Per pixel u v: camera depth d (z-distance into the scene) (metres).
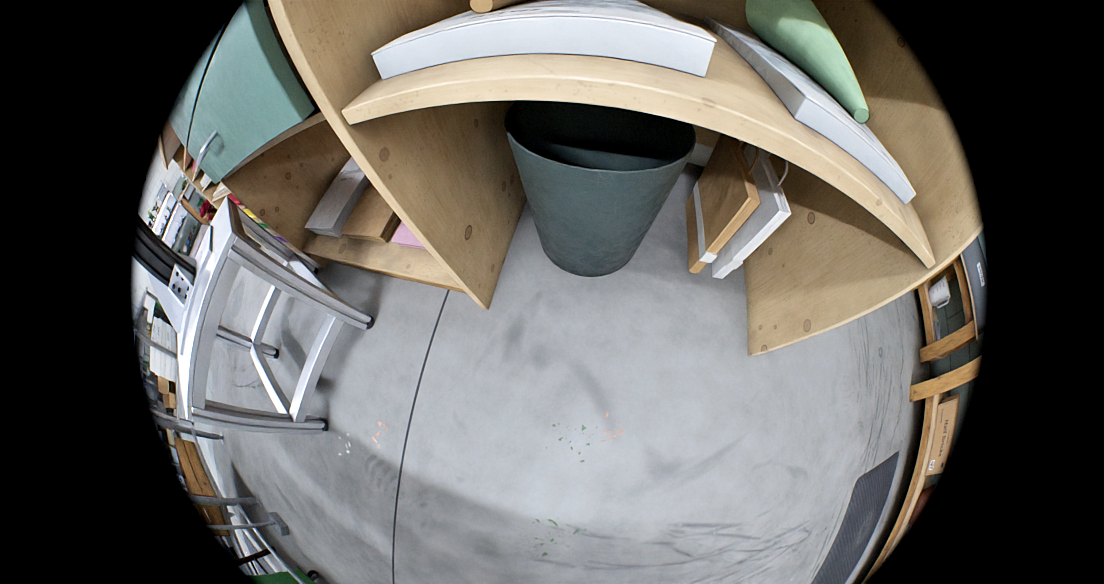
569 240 0.477
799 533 0.277
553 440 0.489
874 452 0.303
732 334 0.559
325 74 0.096
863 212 0.206
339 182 0.592
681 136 0.379
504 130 0.467
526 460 0.471
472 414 0.512
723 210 0.455
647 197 0.350
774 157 0.471
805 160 0.101
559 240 0.498
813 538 0.241
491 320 0.597
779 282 0.456
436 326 0.594
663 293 0.610
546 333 0.582
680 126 0.374
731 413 0.484
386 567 0.302
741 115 0.099
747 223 0.465
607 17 0.095
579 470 0.460
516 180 0.613
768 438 0.443
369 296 0.633
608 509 0.418
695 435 0.473
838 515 0.245
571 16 0.099
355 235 0.537
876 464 0.271
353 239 0.558
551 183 0.343
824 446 0.393
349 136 0.153
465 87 0.121
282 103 0.085
